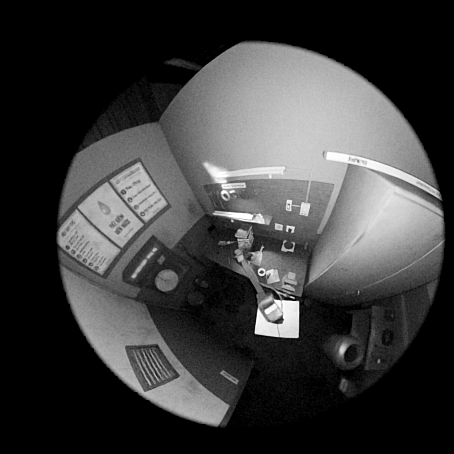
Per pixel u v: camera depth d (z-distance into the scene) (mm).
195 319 1328
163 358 302
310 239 956
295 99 238
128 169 472
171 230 1117
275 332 637
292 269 928
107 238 434
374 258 272
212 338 1037
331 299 911
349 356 401
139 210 695
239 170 707
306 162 493
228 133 521
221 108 376
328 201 590
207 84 232
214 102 344
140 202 685
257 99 294
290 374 612
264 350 933
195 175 986
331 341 608
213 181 960
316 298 1109
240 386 357
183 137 622
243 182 811
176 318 1000
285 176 633
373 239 230
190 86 232
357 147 270
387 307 439
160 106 518
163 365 263
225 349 903
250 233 1142
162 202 911
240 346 1014
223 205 1181
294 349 860
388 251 208
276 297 1458
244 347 998
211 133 548
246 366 681
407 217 106
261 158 601
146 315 624
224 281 1823
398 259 187
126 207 566
